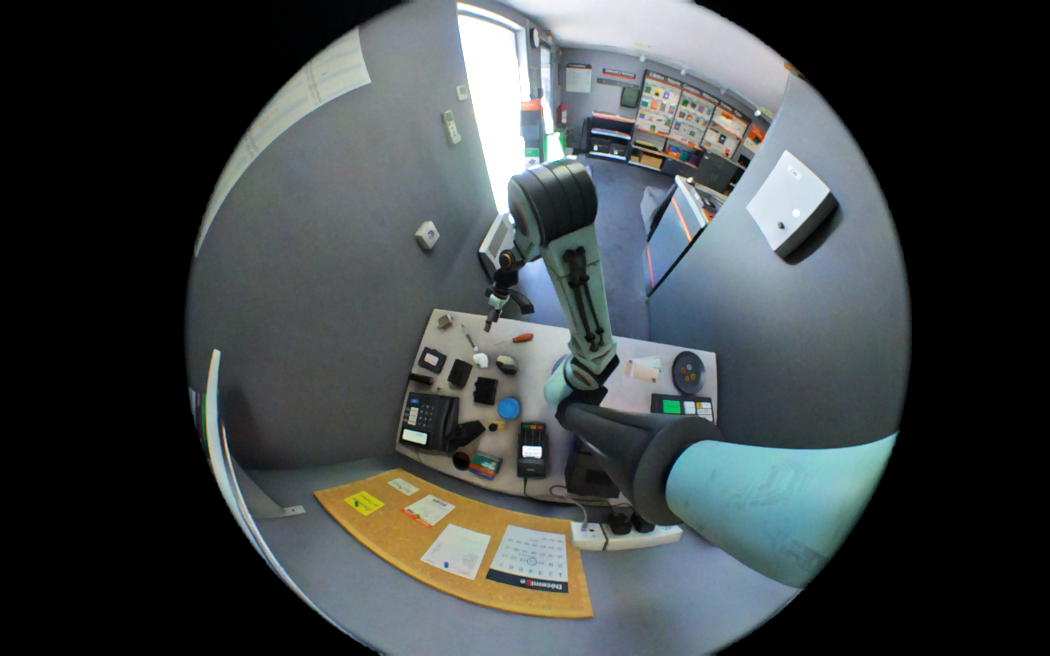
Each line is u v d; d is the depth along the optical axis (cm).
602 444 10.4
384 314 49.5
